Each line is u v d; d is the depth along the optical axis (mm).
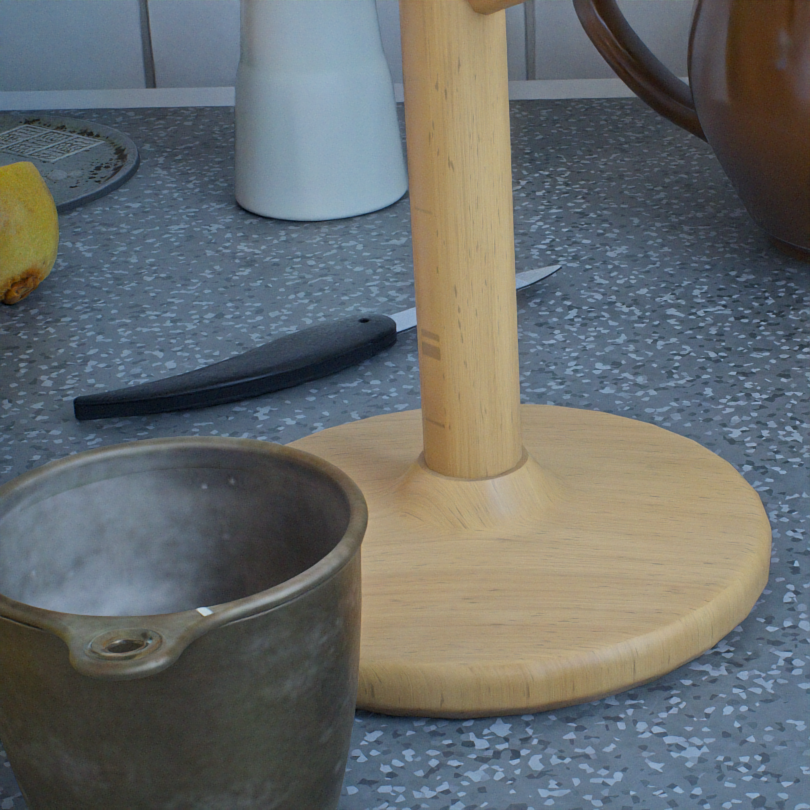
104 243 784
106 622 402
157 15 916
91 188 834
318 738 433
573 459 578
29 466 626
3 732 432
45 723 418
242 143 801
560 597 518
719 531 547
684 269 747
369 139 795
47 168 857
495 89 511
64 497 465
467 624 510
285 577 475
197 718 414
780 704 507
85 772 420
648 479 569
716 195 811
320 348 673
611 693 509
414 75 510
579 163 847
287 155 790
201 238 785
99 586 475
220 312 724
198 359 690
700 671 520
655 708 506
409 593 520
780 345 688
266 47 783
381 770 487
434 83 507
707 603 520
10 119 909
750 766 485
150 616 404
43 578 465
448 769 487
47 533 464
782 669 520
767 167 718
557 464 574
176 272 757
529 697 500
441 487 543
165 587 480
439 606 516
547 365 679
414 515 545
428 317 531
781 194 724
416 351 691
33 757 426
